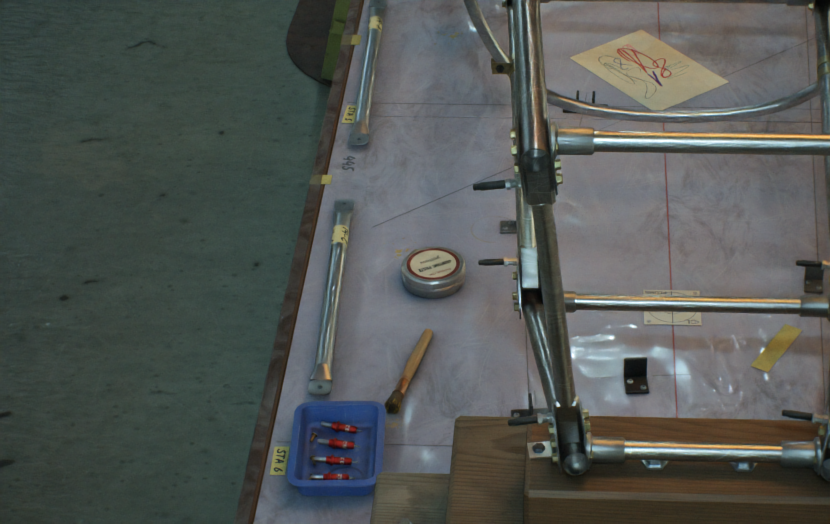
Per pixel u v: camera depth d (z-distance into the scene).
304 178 4.309
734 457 1.837
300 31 4.843
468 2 2.563
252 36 4.837
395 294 2.549
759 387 2.380
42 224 4.182
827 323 2.481
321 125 4.489
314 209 2.714
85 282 4.007
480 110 2.920
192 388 3.721
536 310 2.115
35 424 3.644
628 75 2.995
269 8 4.954
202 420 3.644
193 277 4.014
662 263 2.594
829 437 1.819
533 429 1.905
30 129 4.500
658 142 1.634
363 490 2.225
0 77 4.697
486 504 1.938
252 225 4.164
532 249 2.153
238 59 4.745
